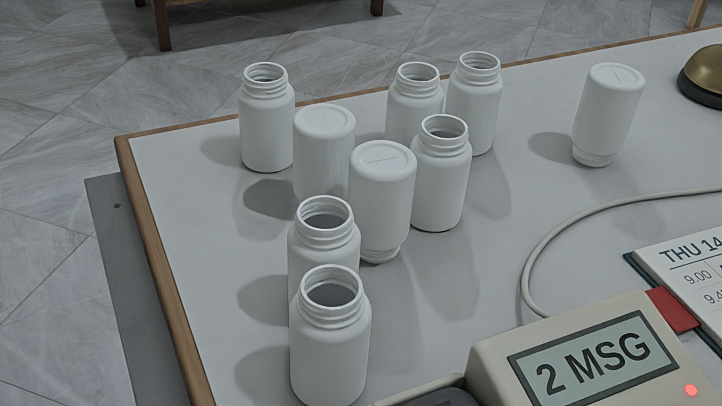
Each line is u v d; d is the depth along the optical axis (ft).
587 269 1.757
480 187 1.994
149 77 8.255
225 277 1.675
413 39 9.347
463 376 1.353
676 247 1.788
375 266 1.728
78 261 5.884
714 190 2.021
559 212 1.925
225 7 9.827
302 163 1.726
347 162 1.736
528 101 2.374
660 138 2.237
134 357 1.609
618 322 1.363
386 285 1.681
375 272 1.713
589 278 1.733
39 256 5.906
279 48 8.970
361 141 2.142
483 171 2.054
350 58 8.857
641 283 1.728
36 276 5.729
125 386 4.962
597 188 2.018
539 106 2.352
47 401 4.838
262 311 1.599
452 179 1.723
